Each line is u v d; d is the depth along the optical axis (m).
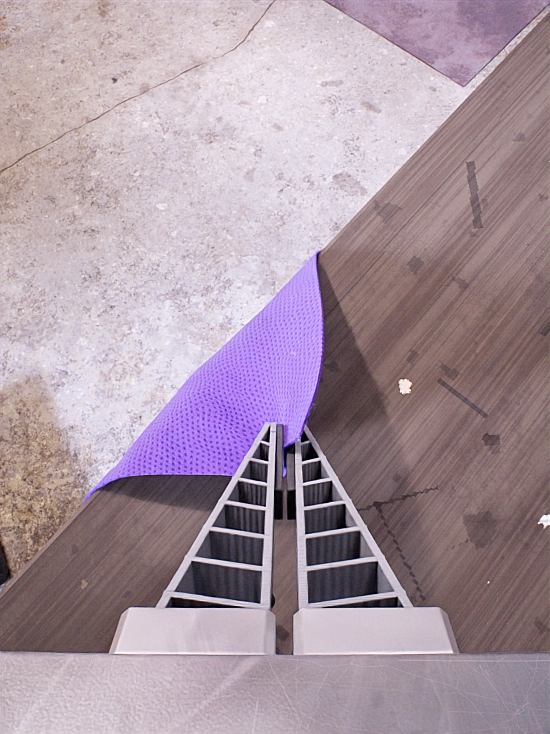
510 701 0.069
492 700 0.069
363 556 0.117
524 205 0.207
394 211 0.208
